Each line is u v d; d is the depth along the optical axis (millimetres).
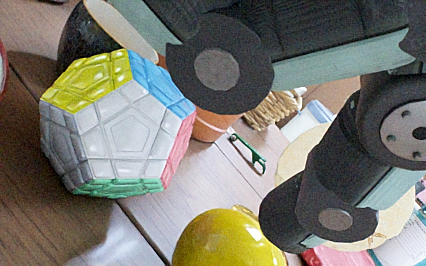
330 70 67
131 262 189
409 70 73
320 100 2867
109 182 171
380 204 102
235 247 170
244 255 168
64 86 180
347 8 58
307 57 66
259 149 553
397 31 58
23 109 207
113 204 210
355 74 68
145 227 217
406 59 63
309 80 71
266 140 634
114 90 165
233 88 75
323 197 107
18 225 154
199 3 66
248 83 73
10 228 150
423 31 57
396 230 275
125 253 190
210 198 309
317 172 108
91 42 233
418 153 82
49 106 174
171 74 78
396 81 76
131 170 171
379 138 85
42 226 163
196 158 346
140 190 195
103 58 187
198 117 356
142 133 171
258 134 624
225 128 391
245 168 438
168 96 184
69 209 182
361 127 85
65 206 181
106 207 203
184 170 309
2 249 141
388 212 274
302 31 63
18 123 197
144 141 172
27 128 199
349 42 61
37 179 180
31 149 191
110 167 169
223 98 77
